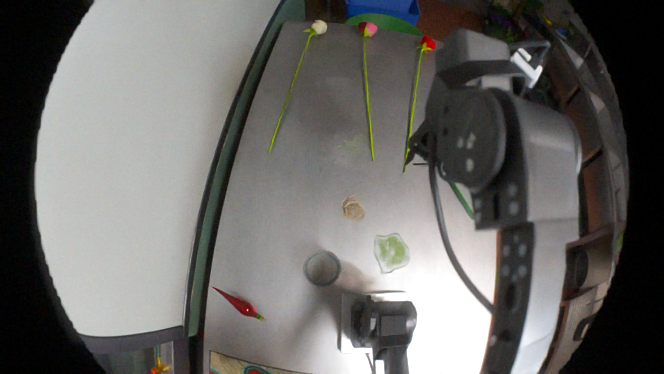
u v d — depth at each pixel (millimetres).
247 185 659
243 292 563
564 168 91
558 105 1739
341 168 681
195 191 581
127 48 259
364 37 833
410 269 593
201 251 623
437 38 2193
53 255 134
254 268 586
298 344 523
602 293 754
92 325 188
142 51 299
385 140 714
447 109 163
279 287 572
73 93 170
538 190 90
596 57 900
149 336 350
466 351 507
